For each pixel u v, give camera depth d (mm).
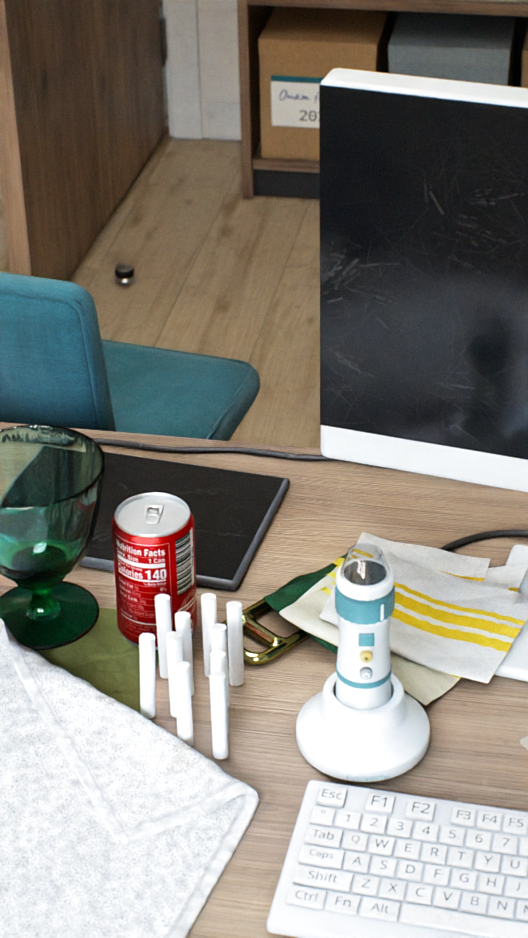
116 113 3888
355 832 1301
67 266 3665
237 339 3472
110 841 1319
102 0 3710
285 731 1422
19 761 1388
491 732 1416
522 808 1345
